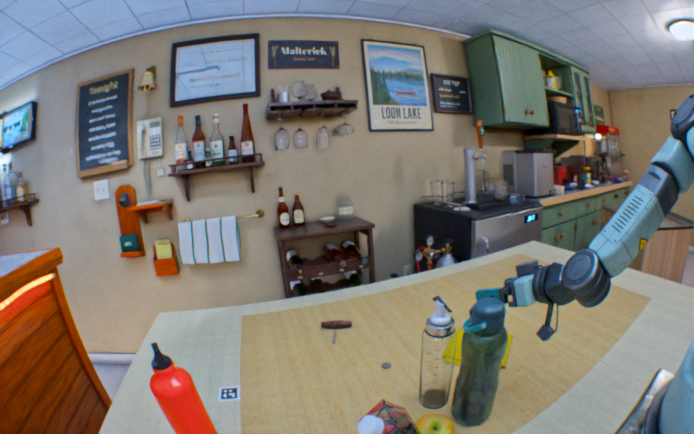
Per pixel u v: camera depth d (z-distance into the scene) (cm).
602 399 34.9
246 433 44.2
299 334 83.6
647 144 248.9
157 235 154.6
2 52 59.7
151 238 153.5
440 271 123.6
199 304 167.1
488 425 41.0
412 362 66.0
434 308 92.2
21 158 109.8
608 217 165.7
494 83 184.3
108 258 144.2
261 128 167.8
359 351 73.3
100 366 139.7
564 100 213.1
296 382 61.5
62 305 62.2
